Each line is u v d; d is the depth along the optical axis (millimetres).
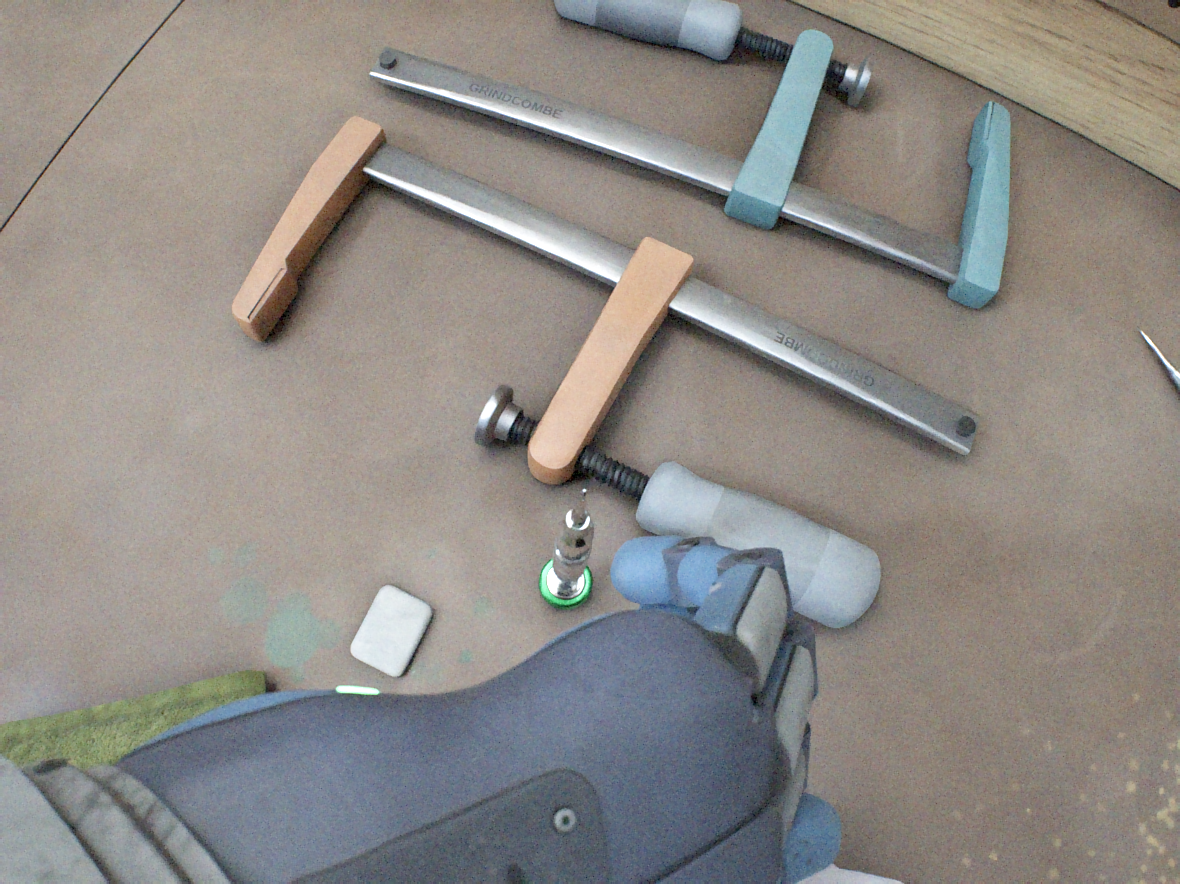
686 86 399
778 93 372
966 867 298
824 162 390
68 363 339
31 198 363
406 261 362
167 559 317
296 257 343
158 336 345
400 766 91
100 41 394
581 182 378
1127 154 400
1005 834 302
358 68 393
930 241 364
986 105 383
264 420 337
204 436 333
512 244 367
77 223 360
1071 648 326
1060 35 360
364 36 399
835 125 397
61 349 341
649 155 368
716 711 110
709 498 309
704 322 344
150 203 365
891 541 336
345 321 352
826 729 312
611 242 354
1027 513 342
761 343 342
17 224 359
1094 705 319
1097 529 342
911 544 336
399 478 333
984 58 394
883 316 366
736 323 344
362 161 356
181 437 333
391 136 381
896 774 308
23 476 323
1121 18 334
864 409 352
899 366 359
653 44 406
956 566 334
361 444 336
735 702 113
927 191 389
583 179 379
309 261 356
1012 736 314
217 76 388
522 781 96
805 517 312
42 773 76
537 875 93
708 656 116
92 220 361
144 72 388
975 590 331
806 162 389
